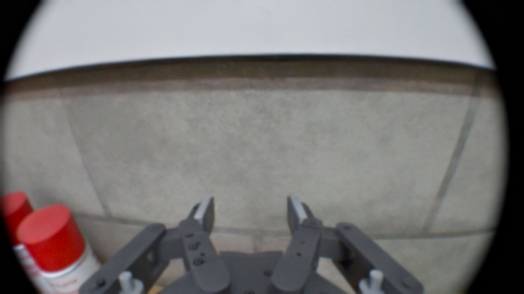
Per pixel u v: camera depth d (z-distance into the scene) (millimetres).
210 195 248
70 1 143
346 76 178
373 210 235
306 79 183
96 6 144
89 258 228
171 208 264
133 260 95
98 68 197
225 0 137
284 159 218
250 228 265
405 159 204
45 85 209
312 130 202
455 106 177
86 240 238
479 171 201
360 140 201
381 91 180
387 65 170
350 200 232
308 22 138
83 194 272
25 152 254
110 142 231
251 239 273
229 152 221
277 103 194
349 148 206
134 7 143
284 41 145
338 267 121
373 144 202
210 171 234
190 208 260
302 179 226
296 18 138
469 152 194
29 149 251
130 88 202
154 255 121
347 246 113
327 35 140
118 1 142
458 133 187
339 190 228
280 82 186
